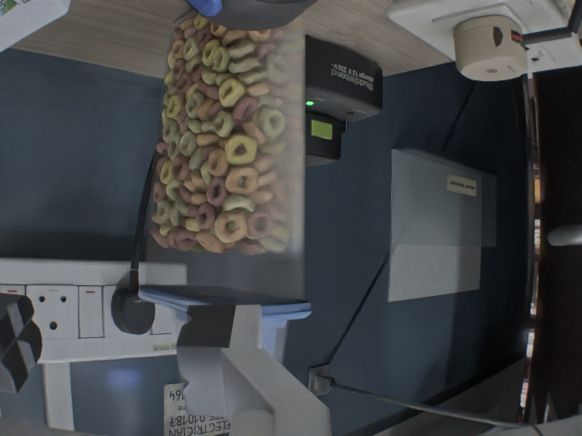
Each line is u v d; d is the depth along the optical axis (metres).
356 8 0.310
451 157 0.884
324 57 0.362
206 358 0.082
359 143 0.690
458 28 0.238
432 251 0.820
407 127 0.779
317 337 0.625
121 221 0.445
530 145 1.233
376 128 0.720
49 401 0.373
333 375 0.646
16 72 0.370
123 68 0.437
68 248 0.408
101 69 0.429
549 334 0.840
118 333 0.392
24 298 0.095
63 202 0.405
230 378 0.079
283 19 0.207
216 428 0.509
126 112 0.449
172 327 0.432
